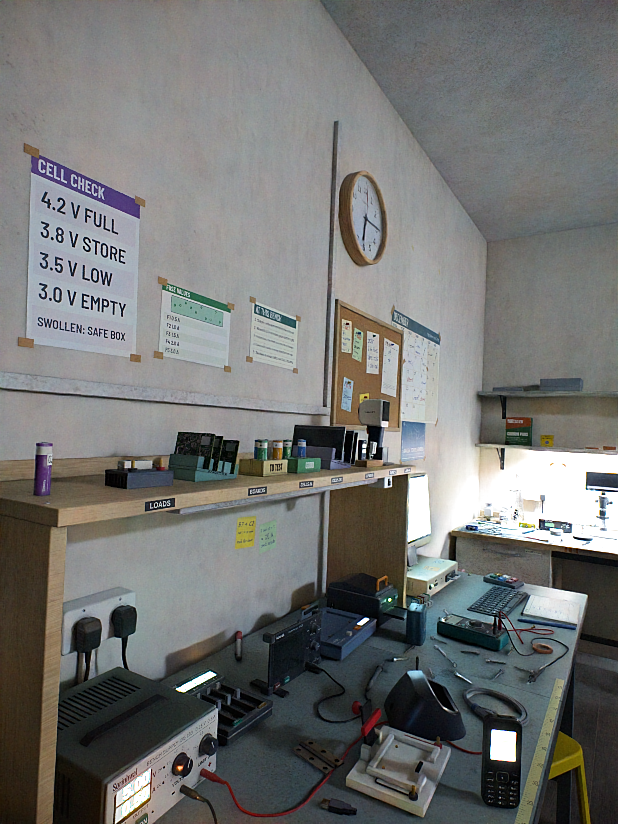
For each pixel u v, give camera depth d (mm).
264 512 1336
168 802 668
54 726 555
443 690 958
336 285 1633
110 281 920
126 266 948
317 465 1114
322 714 924
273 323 1346
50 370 830
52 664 551
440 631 1308
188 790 680
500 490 3237
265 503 1339
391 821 677
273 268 1342
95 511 574
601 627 2920
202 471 844
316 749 817
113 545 941
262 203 1295
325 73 1541
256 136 1267
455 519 2868
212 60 1129
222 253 1173
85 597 887
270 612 1370
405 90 1886
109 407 926
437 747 802
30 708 553
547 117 2010
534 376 3155
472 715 941
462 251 2849
